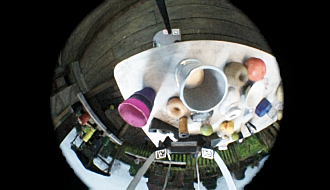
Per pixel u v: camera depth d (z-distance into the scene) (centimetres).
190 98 14.8
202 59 16.3
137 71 21.1
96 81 113.5
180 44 15.1
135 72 21.3
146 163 6.3
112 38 63.9
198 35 56.4
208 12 33.6
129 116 18.1
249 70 10.4
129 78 22.8
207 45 13.8
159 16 47.5
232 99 16.9
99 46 69.2
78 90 135.6
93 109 44.8
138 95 16.2
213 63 16.2
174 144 47.2
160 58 18.1
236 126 29.3
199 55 15.9
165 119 31.8
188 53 16.2
